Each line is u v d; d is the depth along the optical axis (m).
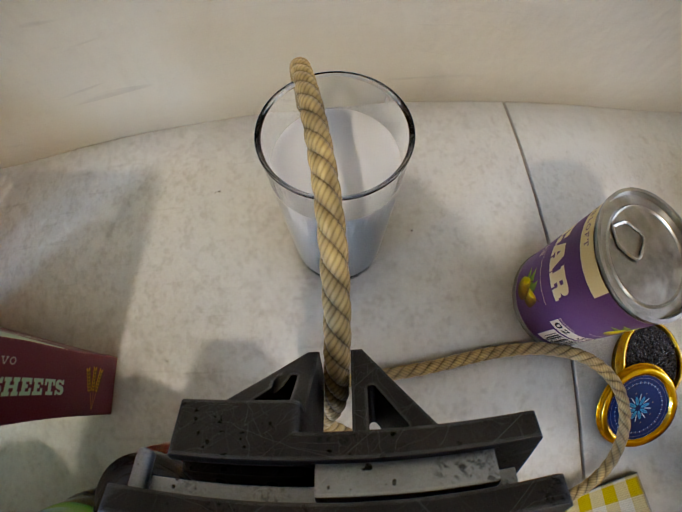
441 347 0.256
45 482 0.222
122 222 0.287
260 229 0.284
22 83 0.223
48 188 0.301
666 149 0.309
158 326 0.262
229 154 0.304
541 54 0.261
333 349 0.119
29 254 0.280
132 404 0.244
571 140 0.308
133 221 0.287
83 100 0.257
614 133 0.313
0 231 0.288
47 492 0.220
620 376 0.223
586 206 0.288
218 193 0.294
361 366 0.127
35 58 0.207
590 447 0.229
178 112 0.299
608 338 0.253
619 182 0.295
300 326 0.262
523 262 0.274
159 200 0.293
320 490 0.072
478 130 0.310
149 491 0.069
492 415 0.240
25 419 0.155
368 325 0.261
